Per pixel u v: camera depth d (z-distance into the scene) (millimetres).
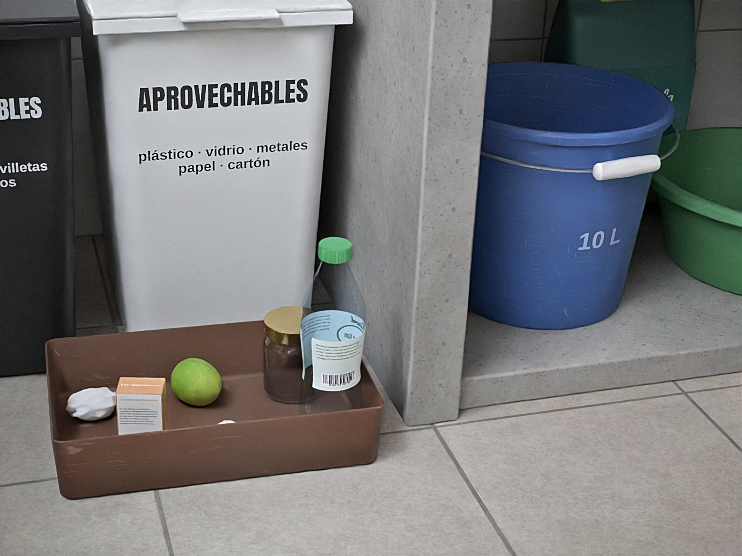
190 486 1209
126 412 1190
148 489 1197
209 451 1193
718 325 1468
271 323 1318
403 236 1262
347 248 1181
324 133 1367
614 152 1331
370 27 1302
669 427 1338
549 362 1373
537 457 1277
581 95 1540
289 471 1230
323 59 1314
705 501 1220
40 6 1223
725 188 1738
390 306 1328
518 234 1381
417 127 1188
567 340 1420
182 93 1281
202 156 1321
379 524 1167
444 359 1291
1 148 1247
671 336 1439
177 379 1314
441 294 1255
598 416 1352
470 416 1342
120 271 1399
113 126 1289
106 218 1494
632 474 1257
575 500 1213
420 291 1246
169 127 1295
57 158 1272
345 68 1408
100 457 1164
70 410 1287
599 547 1150
